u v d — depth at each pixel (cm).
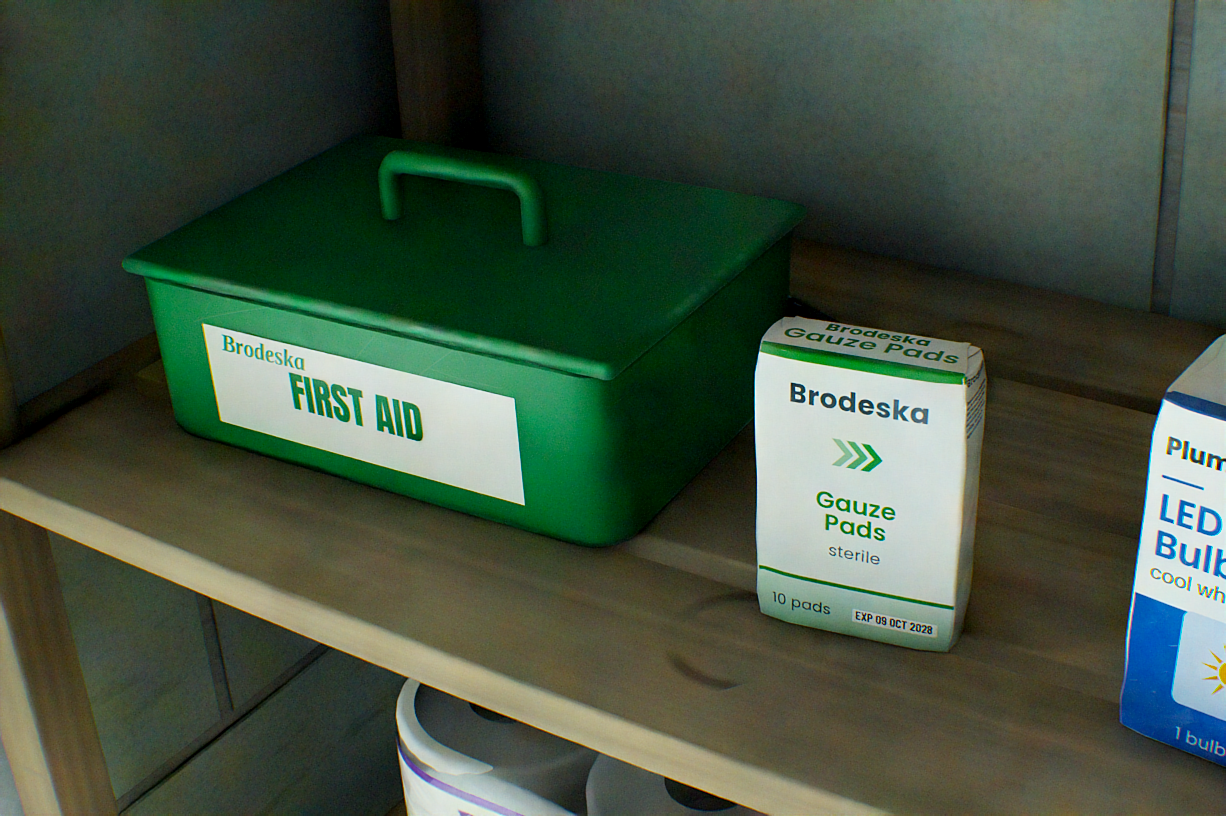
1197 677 50.6
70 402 76.9
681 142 91.6
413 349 63.5
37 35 76.1
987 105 80.9
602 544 63.7
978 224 83.9
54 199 79.4
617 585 62.0
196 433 72.5
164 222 85.9
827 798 51.6
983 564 62.1
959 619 57.4
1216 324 79.0
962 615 57.7
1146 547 50.1
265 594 63.1
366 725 110.6
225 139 88.2
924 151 83.8
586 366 59.5
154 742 93.6
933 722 54.3
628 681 57.0
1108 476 67.0
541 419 61.9
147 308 86.3
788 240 70.7
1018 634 58.2
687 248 67.6
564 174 75.3
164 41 83.0
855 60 83.8
